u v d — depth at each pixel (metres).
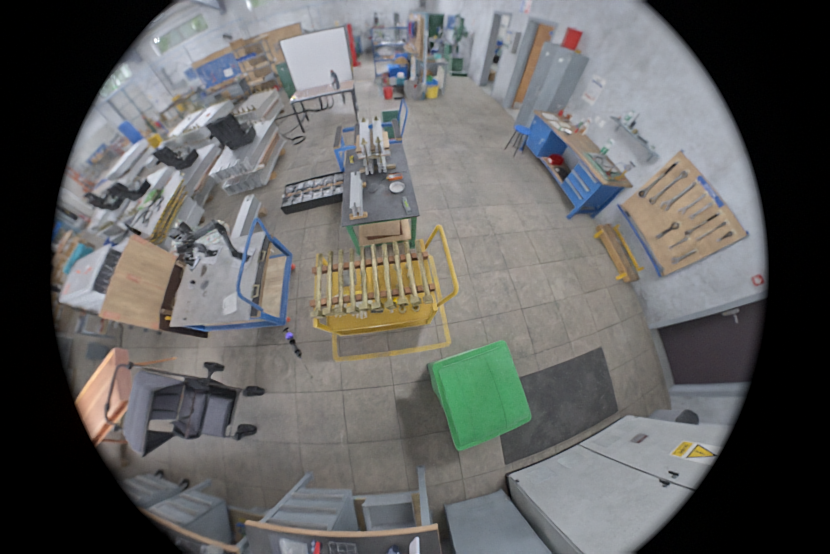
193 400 0.943
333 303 1.231
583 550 0.383
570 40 1.693
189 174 2.343
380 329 1.723
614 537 0.364
